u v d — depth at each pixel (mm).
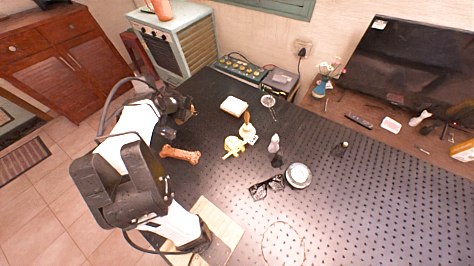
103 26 1786
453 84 776
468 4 693
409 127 958
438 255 502
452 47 693
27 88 1287
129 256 1060
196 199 612
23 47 1185
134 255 1063
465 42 664
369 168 668
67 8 1327
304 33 1136
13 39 1135
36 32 1204
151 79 469
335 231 544
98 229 1153
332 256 506
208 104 901
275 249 519
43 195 1299
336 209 582
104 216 223
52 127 1702
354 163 682
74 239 1121
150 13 1278
